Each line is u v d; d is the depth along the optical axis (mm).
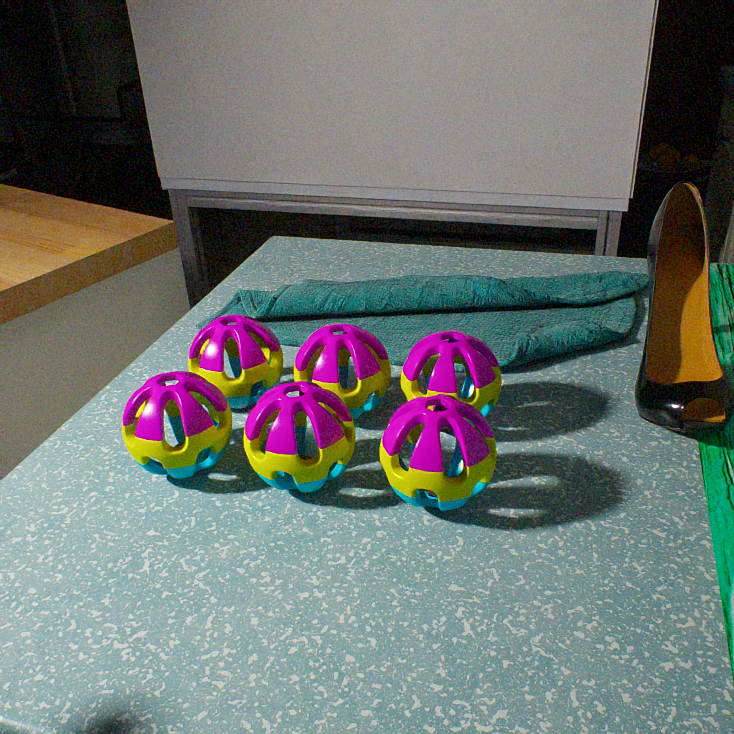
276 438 529
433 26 1457
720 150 2100
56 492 589
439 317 818
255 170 1714
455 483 509
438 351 606
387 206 1691
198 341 652
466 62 1471
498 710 408
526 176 1544
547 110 1471
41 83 3943
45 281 914
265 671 436
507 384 699
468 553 512
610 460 594
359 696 420
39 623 475
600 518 537
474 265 950
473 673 429
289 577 500
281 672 435
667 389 599
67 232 1038
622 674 425
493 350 746
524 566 499
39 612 483
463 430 510
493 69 1463
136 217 1082
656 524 529
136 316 1045
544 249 2818
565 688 418
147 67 1668
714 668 425
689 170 2570
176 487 588
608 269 921
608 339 743
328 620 467
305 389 554
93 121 3683
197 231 1891
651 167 2770
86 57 3628
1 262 948
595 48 1394
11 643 462
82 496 583
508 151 1530
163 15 1601
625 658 434
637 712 404
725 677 420
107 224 1061
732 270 900
